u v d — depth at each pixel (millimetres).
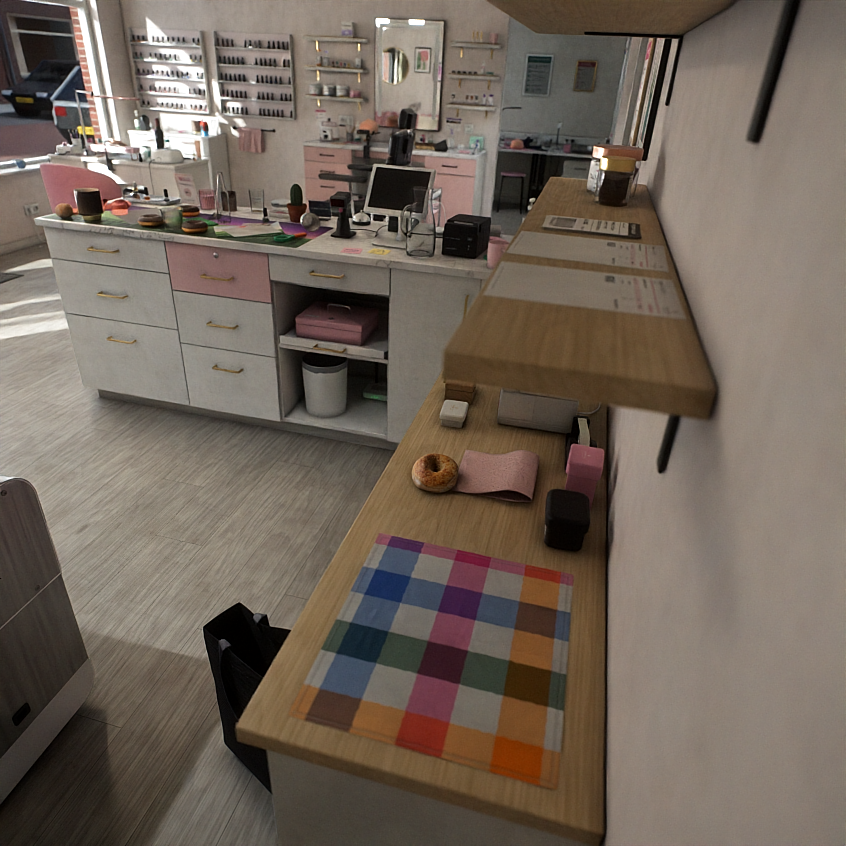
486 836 698
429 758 696
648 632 601
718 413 484
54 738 1591
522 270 765
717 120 701
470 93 5682
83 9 5821
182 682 1751
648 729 535
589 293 696
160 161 5012
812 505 291
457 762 692
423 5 5453
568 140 7988
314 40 5735
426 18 5493
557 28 1209
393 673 790
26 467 2616
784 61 468
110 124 6345
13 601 1369
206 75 6194
